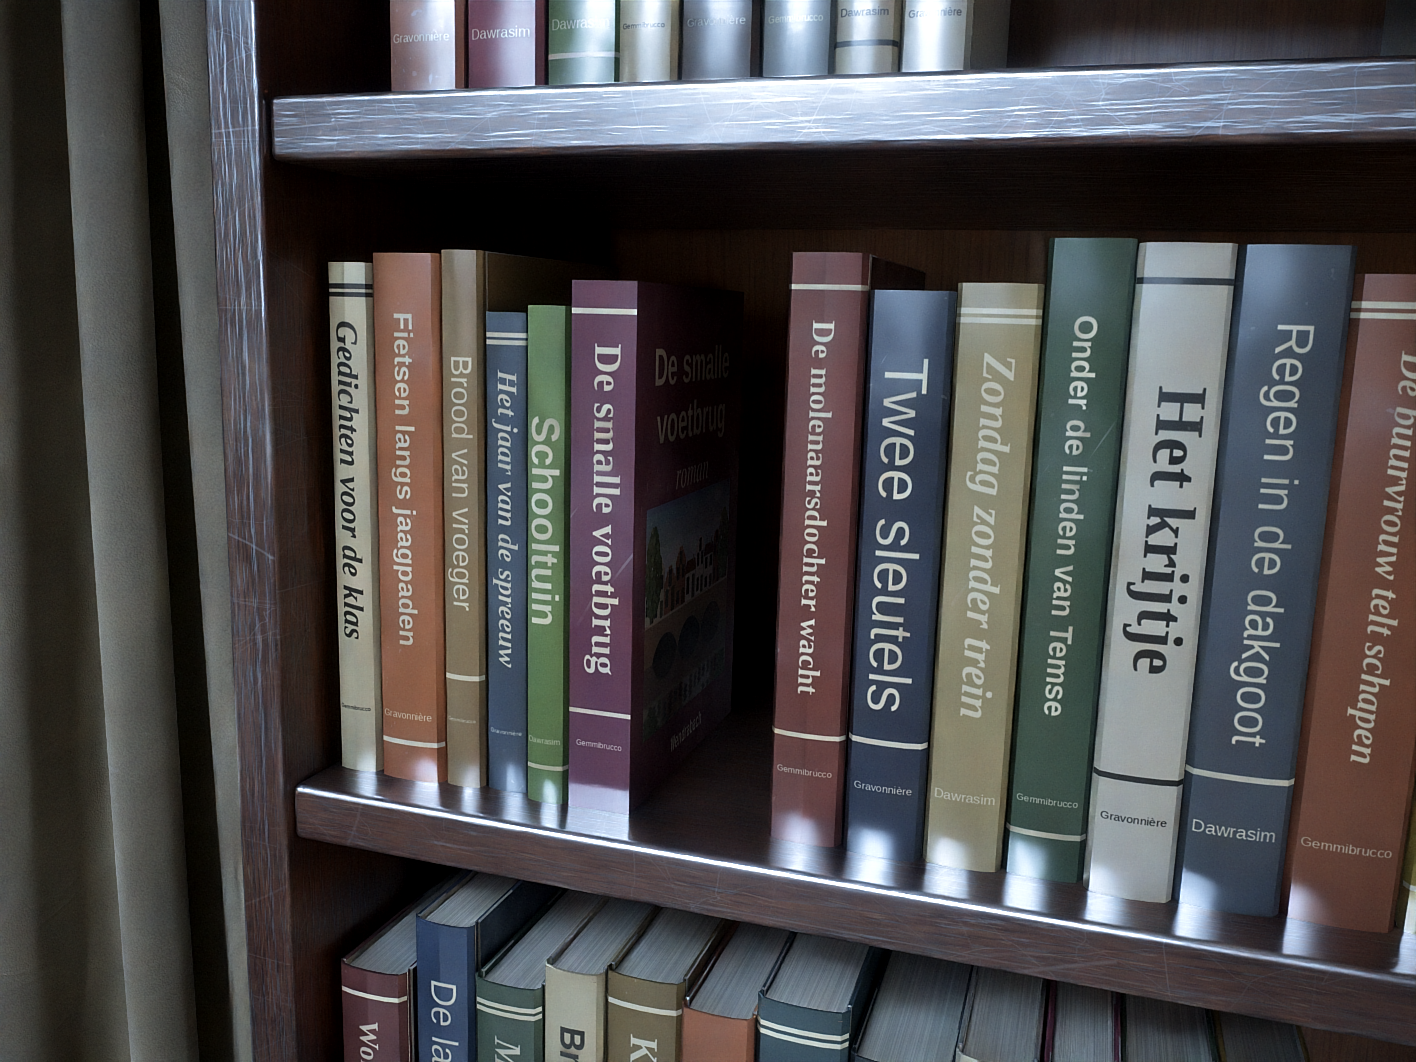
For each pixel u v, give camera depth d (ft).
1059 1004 1.428
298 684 1.467
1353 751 1.154
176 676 2.532
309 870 1.518
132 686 2.242
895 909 1.242
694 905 1.316
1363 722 1.146
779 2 1.214
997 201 1.562
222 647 2.332
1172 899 1.234
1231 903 1.206
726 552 1.702
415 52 1.335
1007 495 1.214
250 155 1.329
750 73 1.233
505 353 1.373
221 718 2.364
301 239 1.404
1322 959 1.122
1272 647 1.156
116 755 2.252
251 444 1.390
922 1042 1.426
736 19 1.225
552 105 1.221
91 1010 2.551
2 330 2.157
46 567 2.314
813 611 1.295
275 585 1.413
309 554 1.467
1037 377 1.199
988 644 1.244
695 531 1.560
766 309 2.195
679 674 1.545
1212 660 1.179
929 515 1.238
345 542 1.473
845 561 1.279
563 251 2.080
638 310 1.308
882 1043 1.422
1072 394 1.184
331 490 1.499
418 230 1.640
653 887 1.329
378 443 1.436
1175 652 1.180
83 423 2.382
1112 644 1.201
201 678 2.554
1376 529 1.117
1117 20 1.934
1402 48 1.494
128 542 2.200
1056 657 1.230
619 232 2.261
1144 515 1.169
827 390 1.252
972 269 2.068
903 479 1.238
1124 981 1.177
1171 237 1.960
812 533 1.281
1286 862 1.202
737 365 1.680
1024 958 1.206
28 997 2.363
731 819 1.403
